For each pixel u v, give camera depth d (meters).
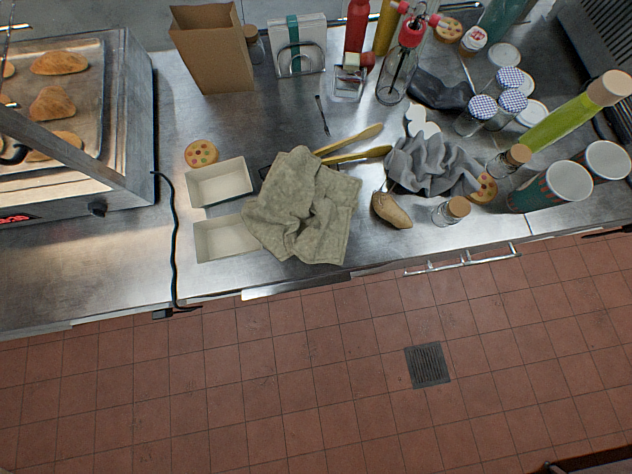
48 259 0.565
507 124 0.658
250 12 1.985
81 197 0.497
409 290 1.444
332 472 1.224
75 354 1.355
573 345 1.372
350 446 1.251
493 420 1.281
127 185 0.503
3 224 0.548
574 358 1.355
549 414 1.288
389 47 0.667
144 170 0.568
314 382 1.323
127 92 0.556
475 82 0.692
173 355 1.355
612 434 1.267
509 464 1.234
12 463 1.230
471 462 1.235
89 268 0.560
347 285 1.450
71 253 0.569
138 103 0.590
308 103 0.673
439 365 1.344
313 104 0.672
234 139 0.644
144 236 0.579
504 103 0.572
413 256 0.569
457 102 0.633
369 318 1.405
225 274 0.557
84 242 0.575
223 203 0.600
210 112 0.665
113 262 0.564
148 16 1.972
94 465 1.229
